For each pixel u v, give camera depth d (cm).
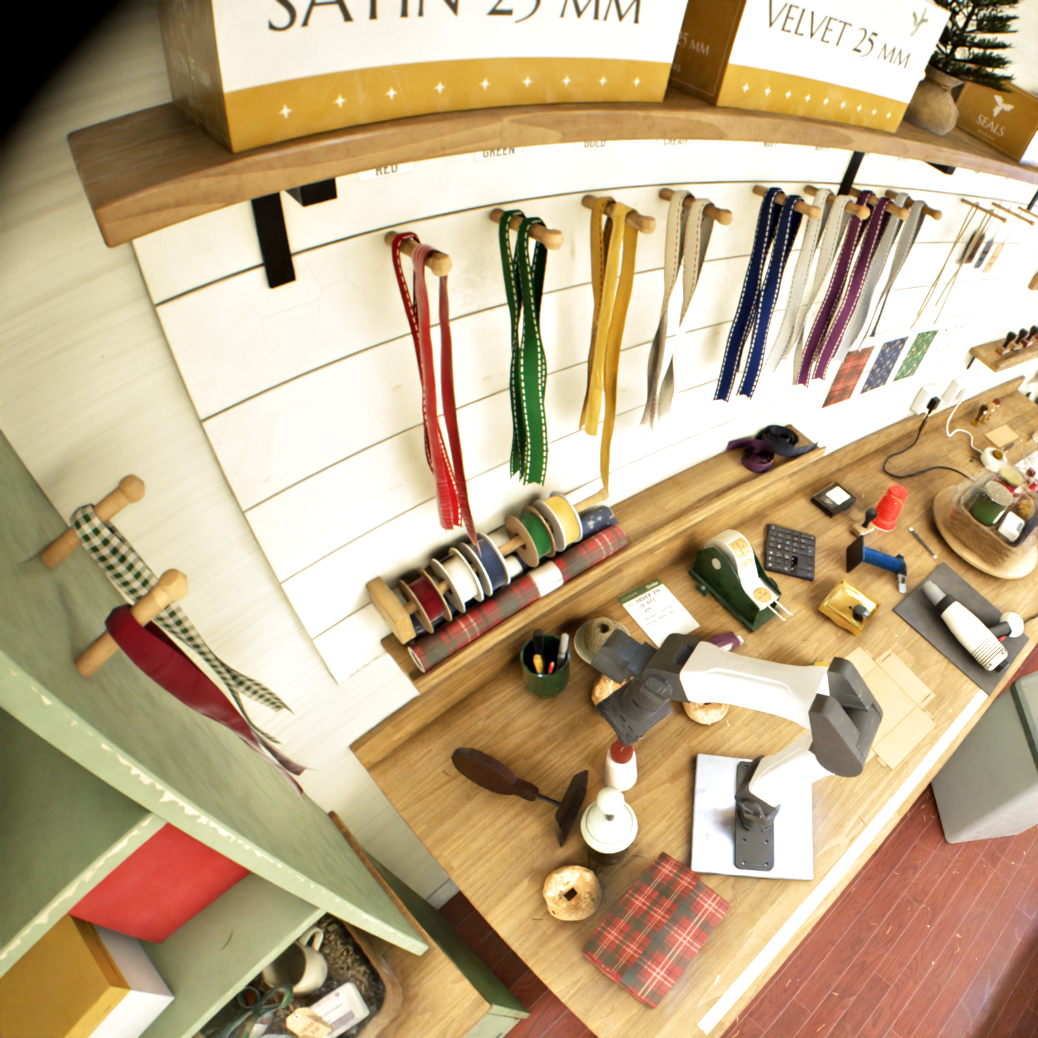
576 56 24.5
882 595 146.7
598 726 106.6
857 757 74.1
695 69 33.4
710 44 31.4
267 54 12.7
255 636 53.9
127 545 26.6
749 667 74.6
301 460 44.0
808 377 100.2
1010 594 165.8
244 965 44.9
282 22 12.0
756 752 116.2
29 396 19.9
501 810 93.7
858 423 153.5
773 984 184.3
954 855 229.1
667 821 104.0
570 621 111.6
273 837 43.0
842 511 155.3
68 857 22.1
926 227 95.6
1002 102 64.3
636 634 117.5
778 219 62.6
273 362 35.1
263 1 10.6
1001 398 233.4
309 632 59.0
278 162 16.6
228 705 32.3
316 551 52.7
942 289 121.0
